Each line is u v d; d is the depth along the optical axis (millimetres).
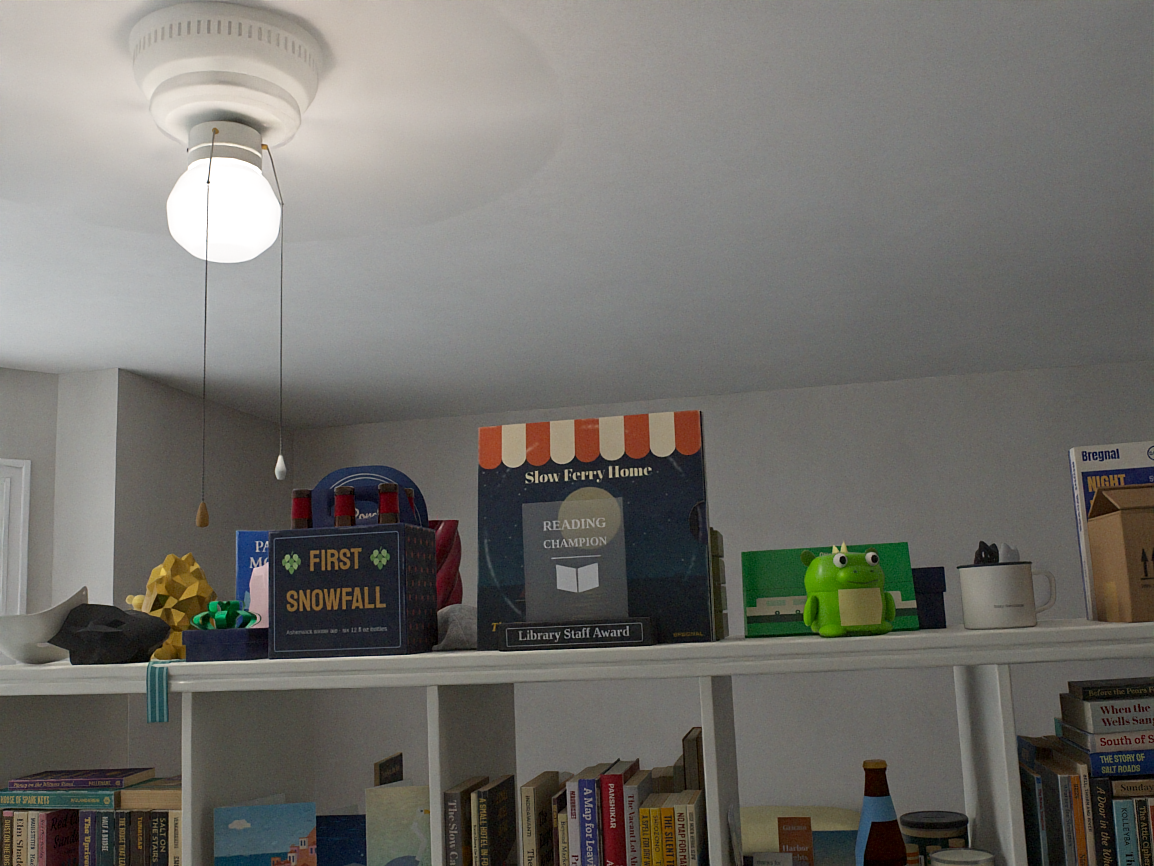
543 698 4282
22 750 1615
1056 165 2152
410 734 4364
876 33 1622
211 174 1486
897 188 2245
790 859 1355
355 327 3117
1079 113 1918
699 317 3179
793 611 1487
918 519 4109
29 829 1486
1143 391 4018
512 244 2485
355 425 4618
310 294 2786
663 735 4169
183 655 1642
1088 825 1228
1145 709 1239
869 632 1333
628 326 3244
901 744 3995
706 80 1750
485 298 2895
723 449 4296
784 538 4196
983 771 1409
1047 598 3974
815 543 4170
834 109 1871
